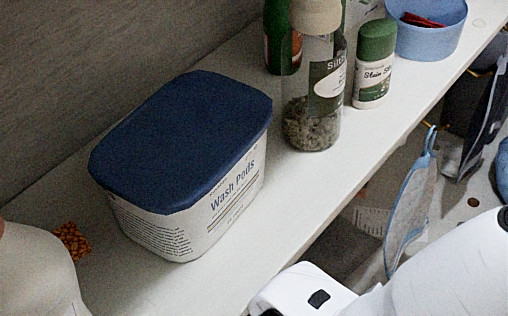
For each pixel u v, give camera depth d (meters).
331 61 0.657
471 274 0.319
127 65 0.770
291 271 0.428
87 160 0.747
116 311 0.605
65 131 0.734
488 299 0.312
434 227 1.254
